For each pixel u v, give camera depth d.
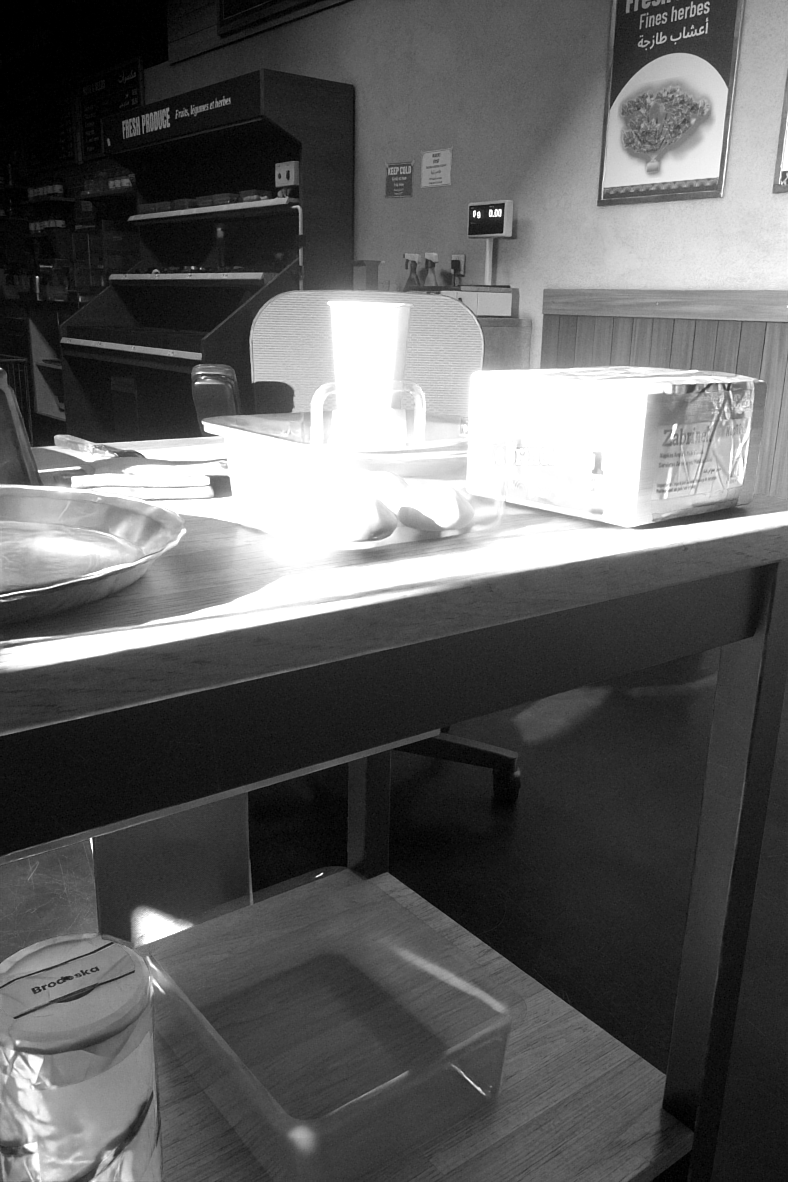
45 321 7.255
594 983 1.459
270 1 5.211
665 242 3.613
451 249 4.501
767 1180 1.134
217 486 0.790
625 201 3.706
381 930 1.203
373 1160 0.879
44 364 7.142
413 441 0.851
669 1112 0.939
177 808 0.555
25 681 0.401
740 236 3.377
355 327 1.048
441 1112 0.933
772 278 3.311
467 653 0.592
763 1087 1.270
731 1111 1.231
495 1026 1.047
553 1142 0.903
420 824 1.895
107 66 6.893
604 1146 0.900
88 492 0.640
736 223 3.381
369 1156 0.883
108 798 0.471
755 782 0.819
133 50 6.558
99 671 0.420
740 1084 1.274
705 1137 0.931
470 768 2.131
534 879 1.722
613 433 0.661
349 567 0.558
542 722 2.378
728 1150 1.173
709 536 0.663
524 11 3.947
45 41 7.599
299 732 0.530
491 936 1.562
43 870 1.710
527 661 0.626
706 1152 0.940
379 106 4.726
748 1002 1.427
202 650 0.447
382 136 4.745
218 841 1.385
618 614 0.670
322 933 1.194
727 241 3.418
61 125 7.637
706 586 0.724
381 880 1.308
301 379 2.078
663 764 2.173
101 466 0.738
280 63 5.294
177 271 5.766
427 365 2.091
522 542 0.629
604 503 0.676
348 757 0.622
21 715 0.404
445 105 4.379
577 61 3.786
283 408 2.071
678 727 2.370
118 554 0.564
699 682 2.663
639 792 2.044
